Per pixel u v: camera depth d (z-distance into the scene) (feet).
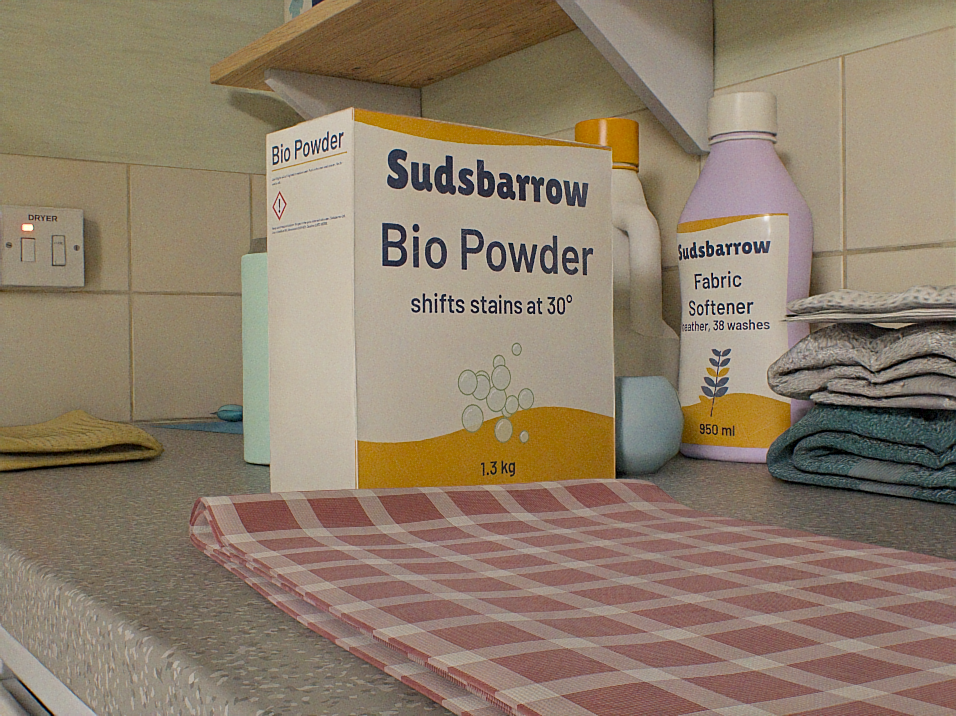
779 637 0.973
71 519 1.841
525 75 3.944
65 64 4.208
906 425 2.009
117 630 1.140
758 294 2.577
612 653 0.911
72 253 4.113
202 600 1.230
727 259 2.619
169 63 4.430
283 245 2.044
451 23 3.607
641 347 2.894
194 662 0.989
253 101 4.627
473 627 0.988
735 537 1.478
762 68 3.057
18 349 4.108
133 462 2.782
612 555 1.367
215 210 4.529
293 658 0.994
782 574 1.242
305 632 1.086
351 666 0.967
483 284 2.049
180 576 1.363
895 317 1.970
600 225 2.250
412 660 0.966
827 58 2.879
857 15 2.802
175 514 1.884
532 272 2.126
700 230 2.675
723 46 3.173
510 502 1.683
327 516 1.555
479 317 2.043
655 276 2.922
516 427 2.103
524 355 2.114
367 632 1.039
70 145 4.218
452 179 2.007
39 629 1.408
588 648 0.924
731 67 3.150
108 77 4.297
